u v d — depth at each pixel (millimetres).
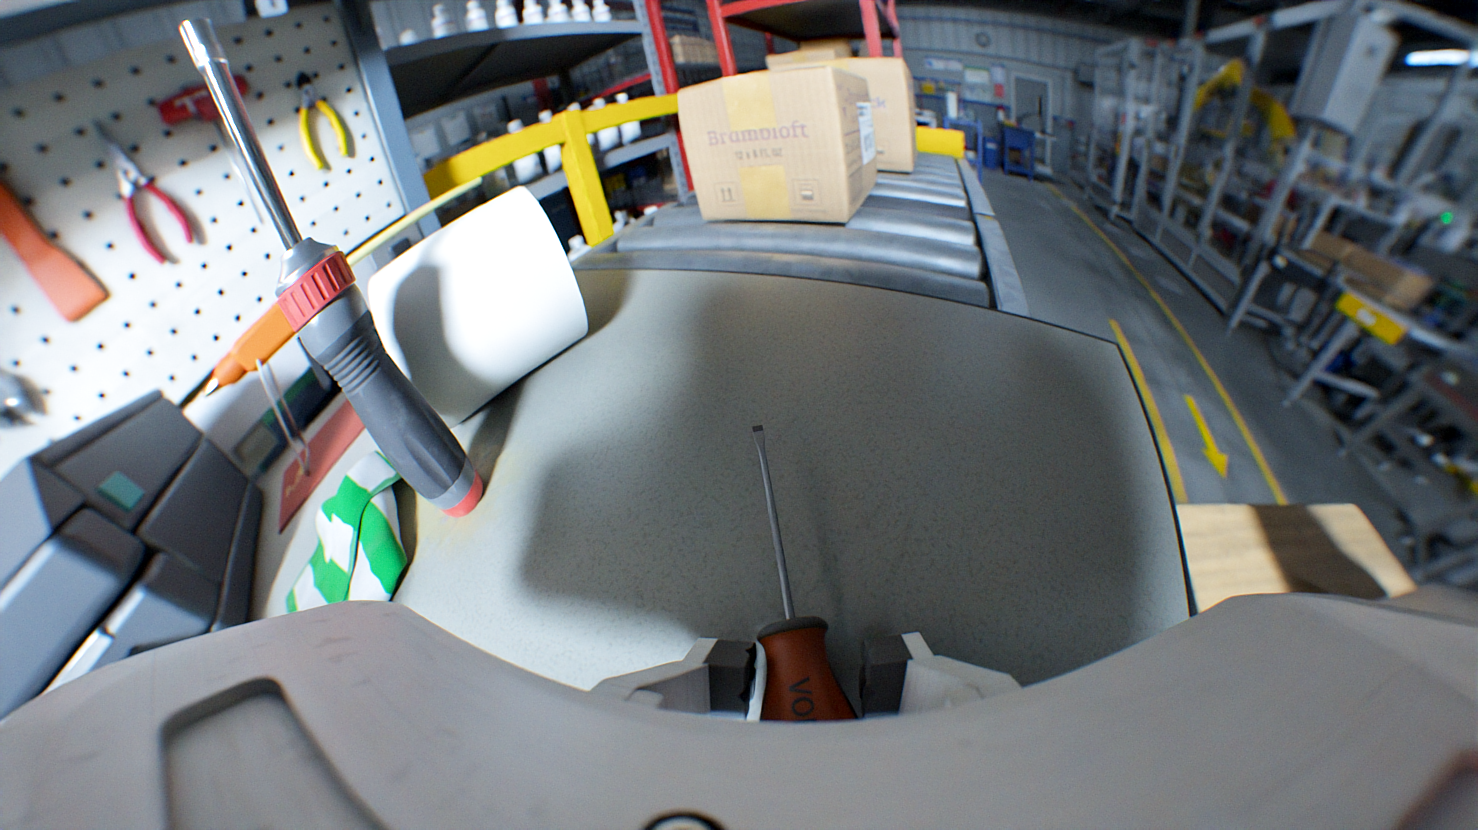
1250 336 916
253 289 183
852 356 178
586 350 227
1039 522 96
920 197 428
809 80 247
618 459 156
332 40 146
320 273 66
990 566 92
